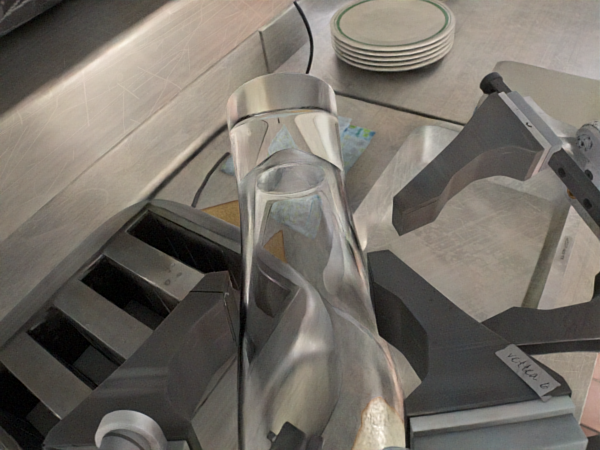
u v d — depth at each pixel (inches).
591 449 3.92
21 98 5.73
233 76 33.11
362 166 28.48
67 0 7.99
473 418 4.16
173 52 7.42
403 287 6.08
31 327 14.78
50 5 6.15
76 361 16.80
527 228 23.61
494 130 8.64
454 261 22.94
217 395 12.44
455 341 5.05
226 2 8.02
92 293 15.31
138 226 17.54
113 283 17.40
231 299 7.09
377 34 35.17
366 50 33.76
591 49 33.87
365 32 35.63
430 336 5.19
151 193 29.54
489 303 21.13
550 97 30.21
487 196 25.44
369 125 31.04
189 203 28.42
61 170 6.42
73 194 25.07
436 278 22.44
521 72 32.46
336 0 41.45
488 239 23.52
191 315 6.25
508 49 35.16
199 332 6.17
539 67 32.52
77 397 12.86
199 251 17.74
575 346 7.36
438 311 5.54
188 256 18.94
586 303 6.82
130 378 5.30
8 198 5.87
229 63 32.25
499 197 25.27
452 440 4.07
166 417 4.71
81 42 6.59
